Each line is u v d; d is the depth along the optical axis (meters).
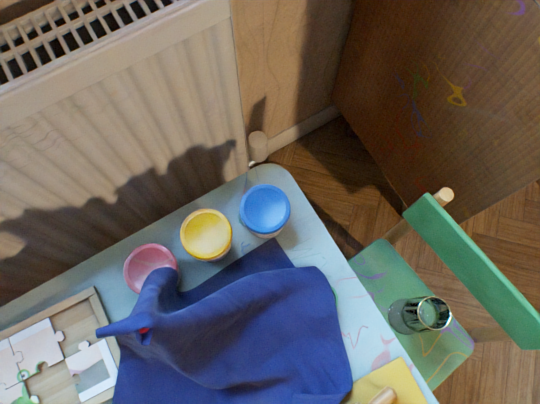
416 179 0.901
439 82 0.677
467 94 0.635
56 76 0.430
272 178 0.699
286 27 0.755
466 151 0.705
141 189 0.764
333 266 0.661
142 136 0.608
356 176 1.187
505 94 0.570
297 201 0.689
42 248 0.745
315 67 0.939
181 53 0.509
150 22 0.440
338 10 0.796
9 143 0.482
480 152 0.675
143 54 0.468
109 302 0.647
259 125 1.042
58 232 0.725
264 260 0.662
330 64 0.964
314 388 0.609
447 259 0.712
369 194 1.173
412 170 0.897
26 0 0.463
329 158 1.201
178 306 0.588
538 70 0.507
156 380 0.615
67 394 0.609
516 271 1.118
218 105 0.652
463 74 0.621
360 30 0.802
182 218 0.681
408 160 0.891
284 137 1.159
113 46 0.436
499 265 1.122
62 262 0.858
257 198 0.622
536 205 1.165
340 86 0.997
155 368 0.613
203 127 0.690
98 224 0.794
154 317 0.475
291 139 1.194
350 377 0.610
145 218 0.889
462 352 0.818
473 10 0.547
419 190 0.914
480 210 0.754
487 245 1.136
